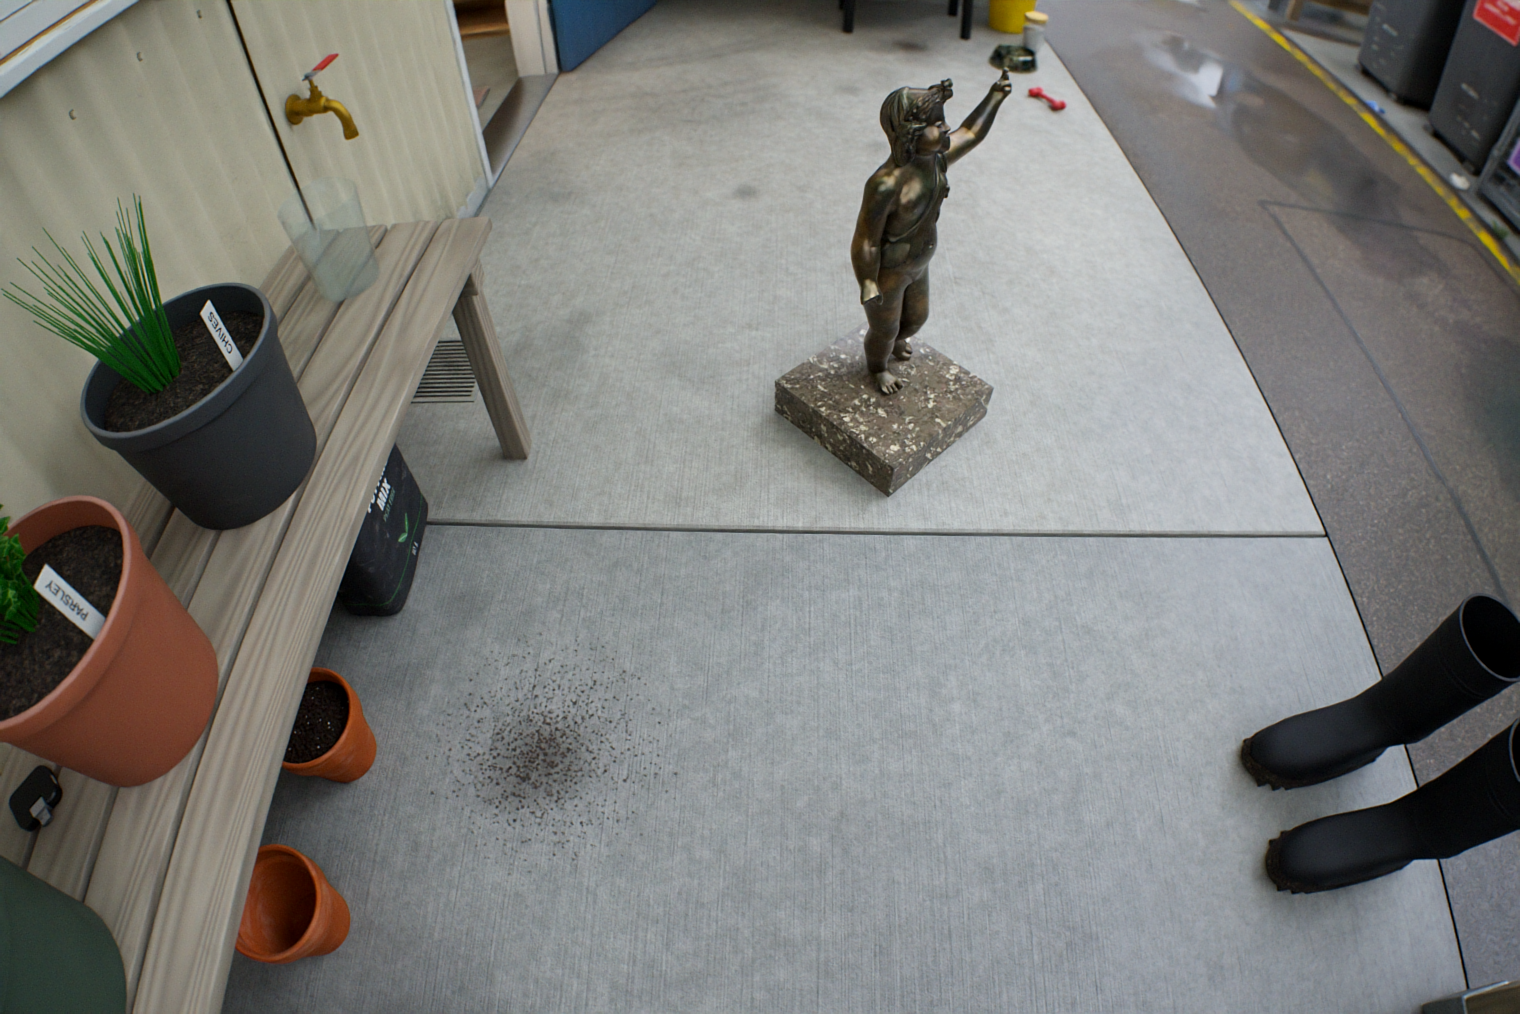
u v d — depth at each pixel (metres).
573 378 1.575
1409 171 2.360
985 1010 0.866
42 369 0.686
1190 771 1.054
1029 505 1.368
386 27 1.383
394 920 0.930
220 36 0.907
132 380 0.677
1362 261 1.918
